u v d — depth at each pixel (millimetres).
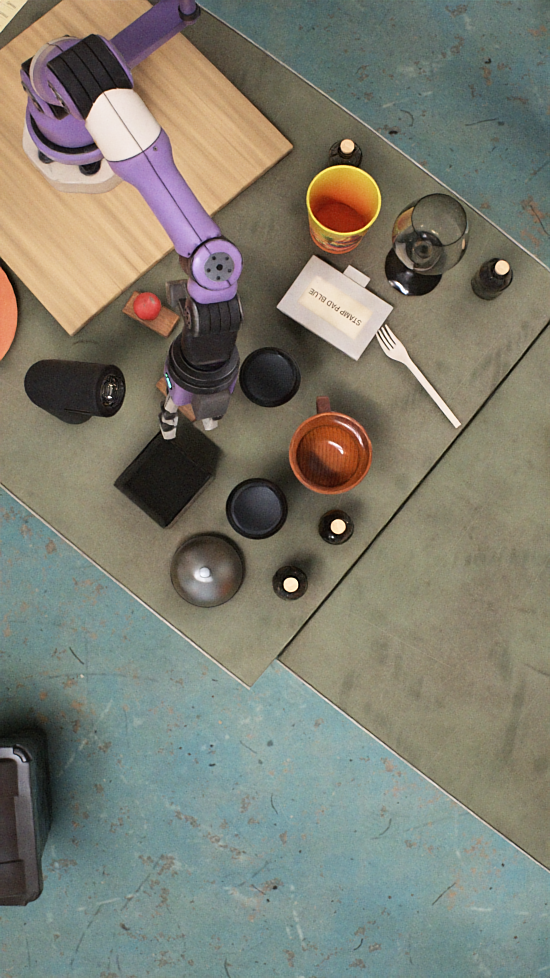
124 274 1423
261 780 2364
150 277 1442
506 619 1443
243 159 1431
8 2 1452
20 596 2370
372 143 1452
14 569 2372
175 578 1397
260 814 2361
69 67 980
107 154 1027
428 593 1443
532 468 1450
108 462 1433
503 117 2420
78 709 2364
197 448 1435
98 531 1430
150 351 1438
